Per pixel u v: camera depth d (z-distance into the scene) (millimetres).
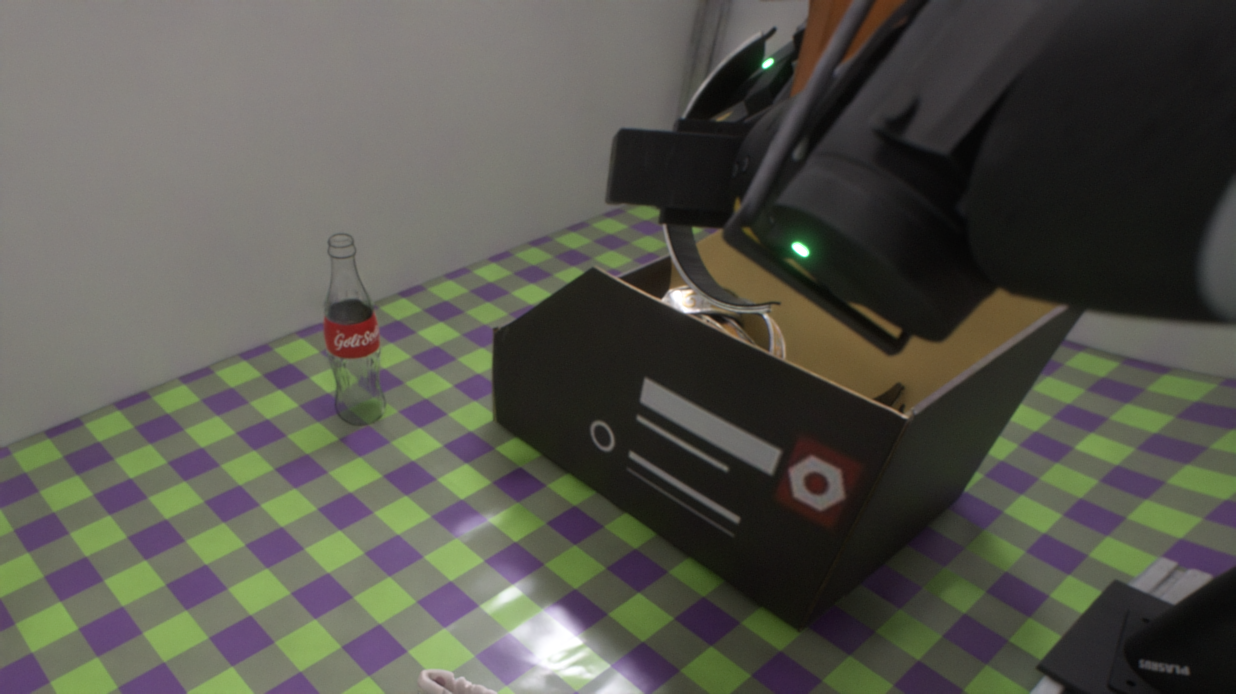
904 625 599
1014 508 689
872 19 257
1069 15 140
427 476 714
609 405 614
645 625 597
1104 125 128
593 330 587
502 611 606
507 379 710
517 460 730
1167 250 123
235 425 761
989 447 640
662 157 295
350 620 599
